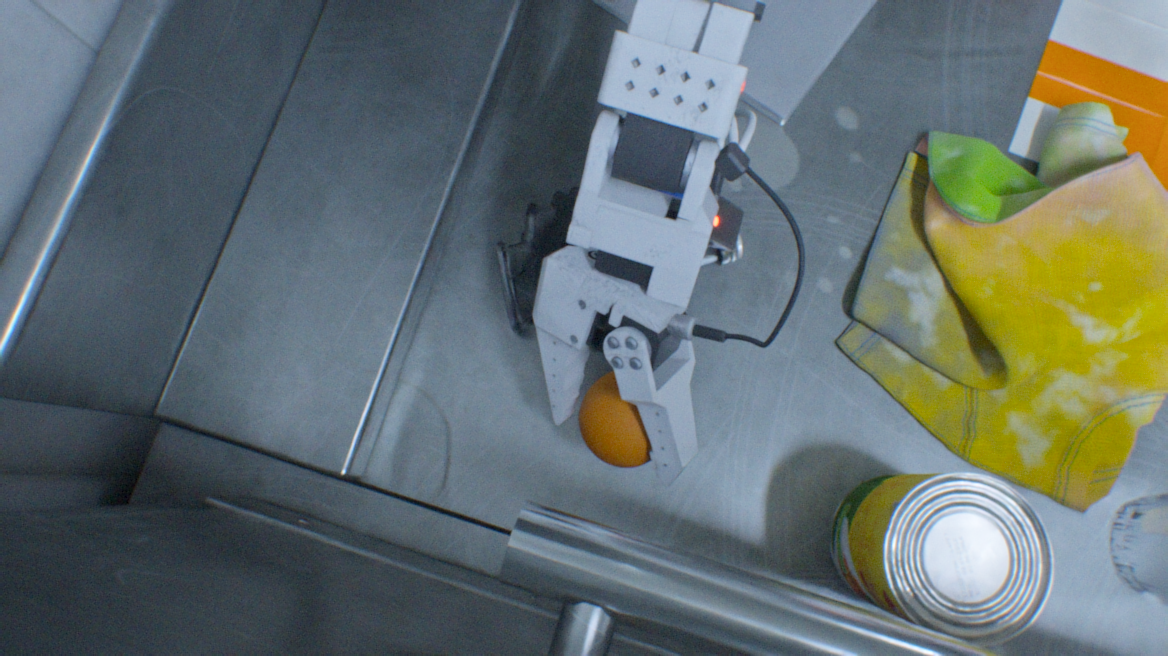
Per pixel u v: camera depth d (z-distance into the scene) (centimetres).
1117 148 48.8
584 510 47.3
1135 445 47.2
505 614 38.9
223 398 46.2
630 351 36.4
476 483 47.8
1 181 34.9
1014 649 45.1
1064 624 45.3
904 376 48.1
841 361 48.7
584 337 38.0
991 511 37.2
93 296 39.0
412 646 28.7
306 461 45.3
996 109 51.8
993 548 36.8
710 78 31.4
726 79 31.3
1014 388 47.7
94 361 40.4
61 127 37.2
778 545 46.6
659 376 38.5
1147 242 46.3
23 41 33.9
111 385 42.2
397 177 48.7
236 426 45.8
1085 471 46.3
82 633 20.0
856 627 24.5
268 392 46.2
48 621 20.1
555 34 53.7
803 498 47.1
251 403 46.1
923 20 53.2
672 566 25.0
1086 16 52.8
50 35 35.1
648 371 36.4
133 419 48.7
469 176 51.2
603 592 24.7
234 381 46.4
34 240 35.7
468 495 47.6
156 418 50.9
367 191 48.5
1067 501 46.3
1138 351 47.3
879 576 37.9
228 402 46.1
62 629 19.9
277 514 44.5
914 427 47.8
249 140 47.9
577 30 53.7
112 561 27.5
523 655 32.3
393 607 33.4
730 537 46.8
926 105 52.0
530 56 53.4
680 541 46.8
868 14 53.4
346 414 45.8
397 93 49.8
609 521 47.1
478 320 49.8
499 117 52.5
